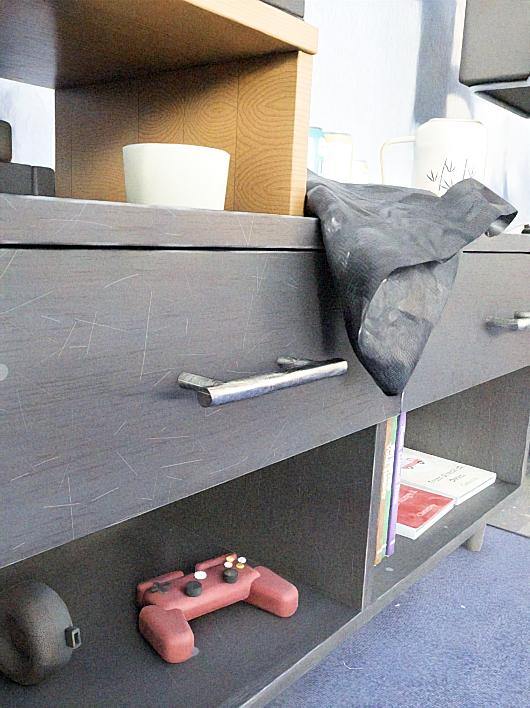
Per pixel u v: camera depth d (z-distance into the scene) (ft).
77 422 1.125
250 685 1.838
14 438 1.036
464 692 2.376
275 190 1.603
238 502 2.536
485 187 1.958
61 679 1.824
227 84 1.661
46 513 1.105
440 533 2.841
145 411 1.241
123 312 1.164
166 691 1.797
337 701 2.298
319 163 3.368
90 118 2.022
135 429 1.229
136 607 2.183
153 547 2.593
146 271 1.190
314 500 2.298
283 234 1.443
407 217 1.738
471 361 2.469
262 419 1.526
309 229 1.514
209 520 2.652
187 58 1.645
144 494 1.273
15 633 1.832
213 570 2.238
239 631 2.081
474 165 2.536
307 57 1.540
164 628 1.928
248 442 1.499
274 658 1.958
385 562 2.566
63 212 1.015
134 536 2.676
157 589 2.095
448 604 2.941
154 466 1.282
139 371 1.214
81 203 1.038
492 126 5.609
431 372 2.208
